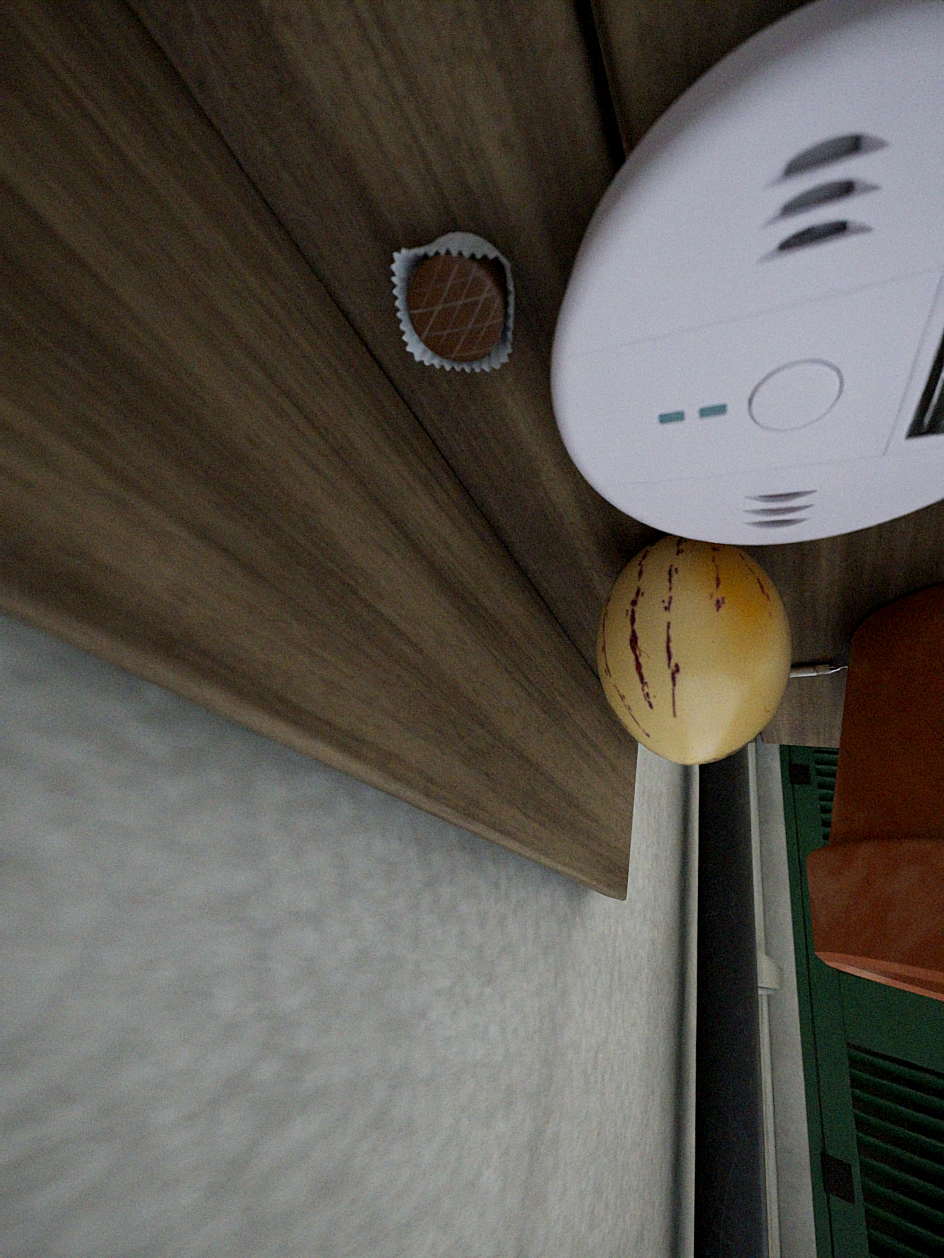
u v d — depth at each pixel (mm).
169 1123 124
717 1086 523
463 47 104
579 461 143
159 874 126
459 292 133
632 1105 417
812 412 111
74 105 100
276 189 136
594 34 110
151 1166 120
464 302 135
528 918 289
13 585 86
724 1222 470
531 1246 264
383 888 193
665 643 166
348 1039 173
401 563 175
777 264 91
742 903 604
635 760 409
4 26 91
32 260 92
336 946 172
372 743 156
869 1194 1847
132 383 105
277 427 135
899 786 166
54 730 111
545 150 115
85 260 99
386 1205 181
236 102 122
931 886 139
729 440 123
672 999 559
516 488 210
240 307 128
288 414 139
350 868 180
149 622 104
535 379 165
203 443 117
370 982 183
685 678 162
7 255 89
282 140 126
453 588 202
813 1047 1508
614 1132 378
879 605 216
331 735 143
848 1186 1336
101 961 115
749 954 579
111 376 102
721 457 128
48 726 110
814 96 74
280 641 131
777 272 92
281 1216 147
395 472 176
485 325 139
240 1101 139
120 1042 117
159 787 128
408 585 177
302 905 161
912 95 71
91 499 97
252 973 145
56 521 92
